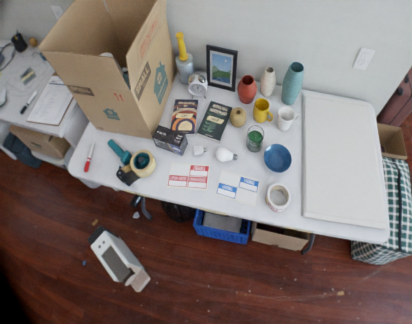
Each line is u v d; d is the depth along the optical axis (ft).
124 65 4.412
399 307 4.652
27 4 3.953
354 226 3.177
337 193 3.342
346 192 3.352
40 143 4.810
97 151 3.613
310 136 3.795
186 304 4.674
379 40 3.378
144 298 4.683
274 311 4.661
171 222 5.484
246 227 5.486
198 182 3.423
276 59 4.036
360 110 4.086
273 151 3.638
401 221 4.264
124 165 3.465
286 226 3.194
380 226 3.119
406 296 4.757
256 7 3.397
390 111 5.908
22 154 5.391
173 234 5.355
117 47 4.100
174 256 5.126
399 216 4.292
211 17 3.656
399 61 3.560
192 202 3.284
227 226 5.348
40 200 5.550
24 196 5.564
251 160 3.624
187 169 3.517
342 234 3.124
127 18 3.723
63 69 2.721
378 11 3.058
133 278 4.284
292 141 3.811
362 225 3.125
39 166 5.992
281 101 4.205
